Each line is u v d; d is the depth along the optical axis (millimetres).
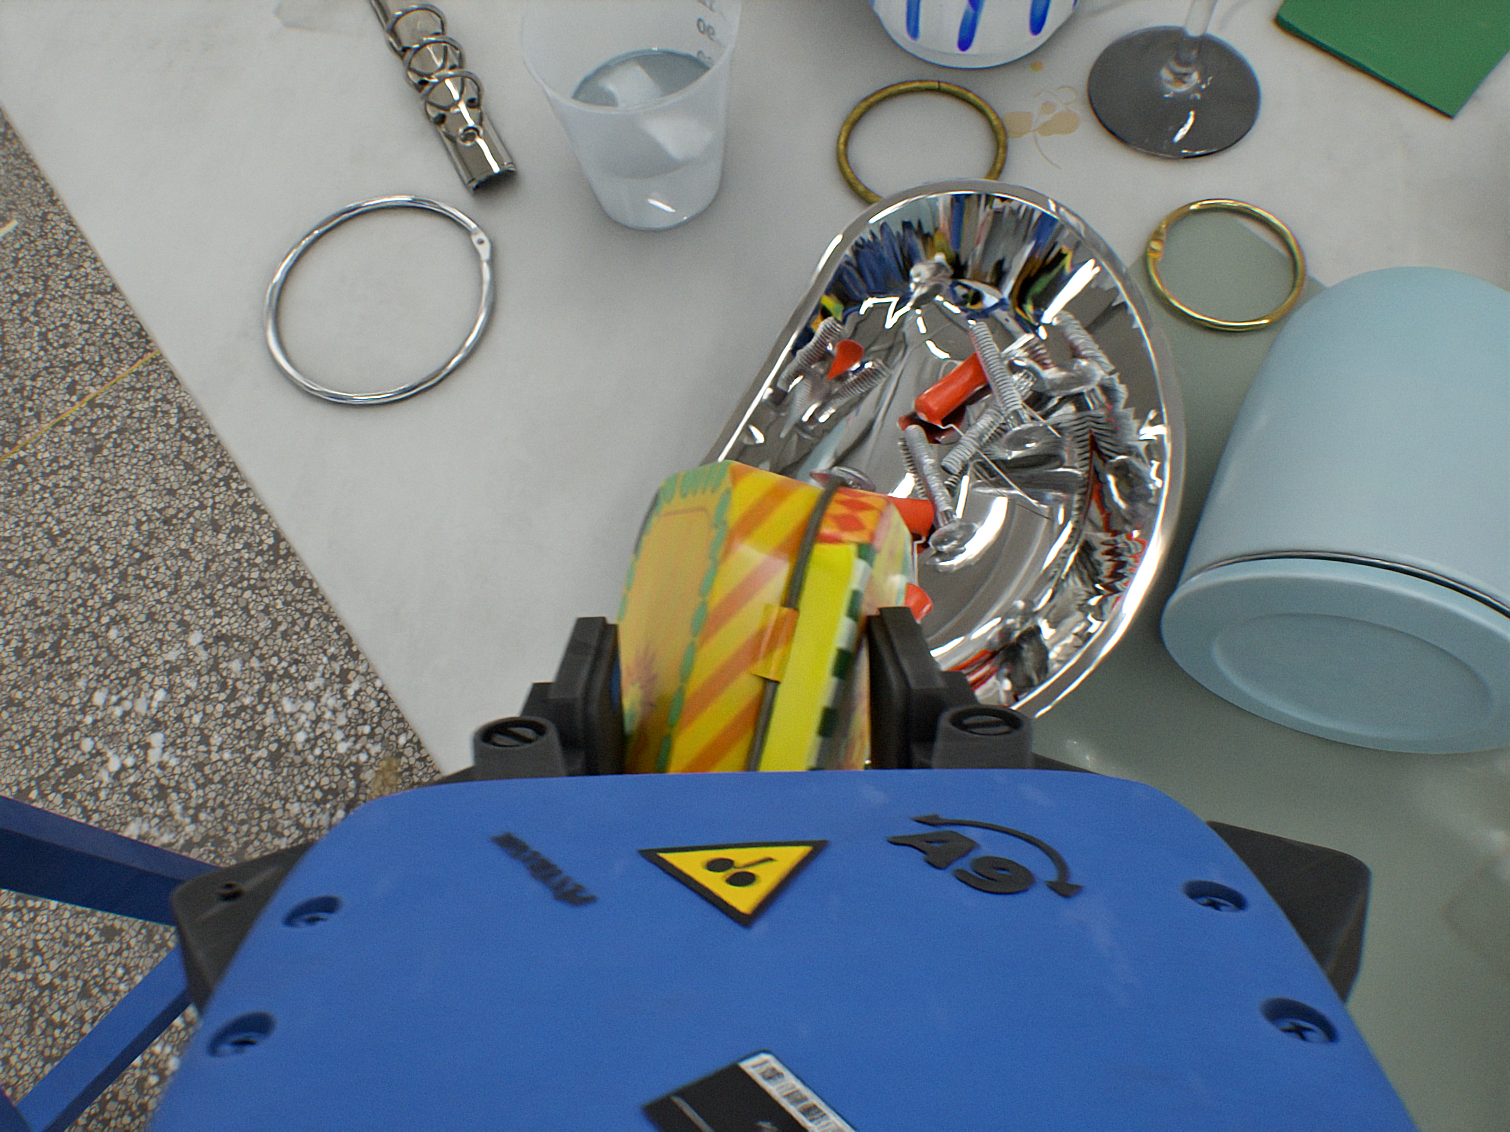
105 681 1353
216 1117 89
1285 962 99
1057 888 109
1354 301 312
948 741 162
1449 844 321
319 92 484
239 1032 102
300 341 438
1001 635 354
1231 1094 83
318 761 1282
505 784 143
